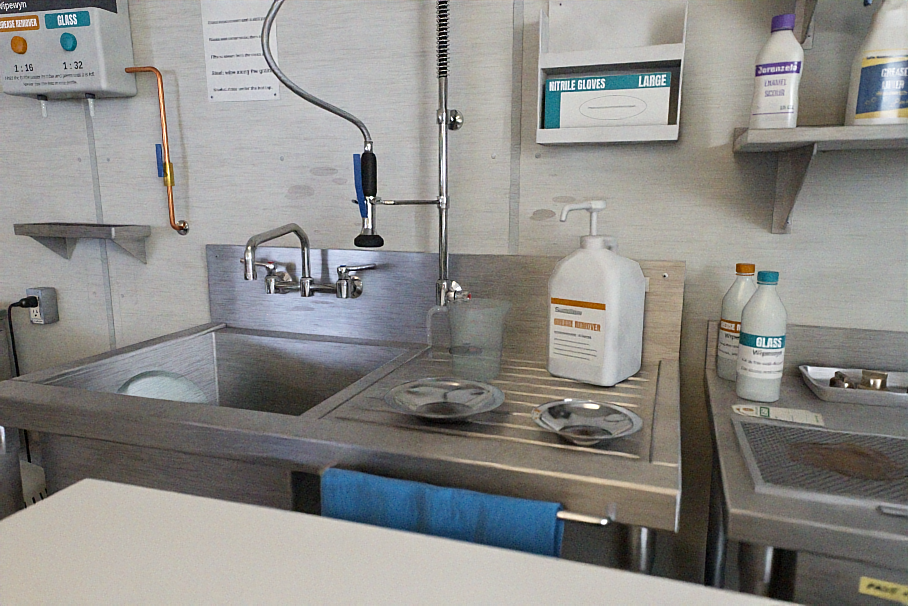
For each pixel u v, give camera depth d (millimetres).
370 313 1572
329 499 861
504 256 1438
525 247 1445
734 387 1210
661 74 1226
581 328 1212
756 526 748
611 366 1195
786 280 1287
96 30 1582
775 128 1002
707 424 1385
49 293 1903
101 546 679
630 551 820
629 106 1254
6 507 1198
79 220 1848
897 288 1230
